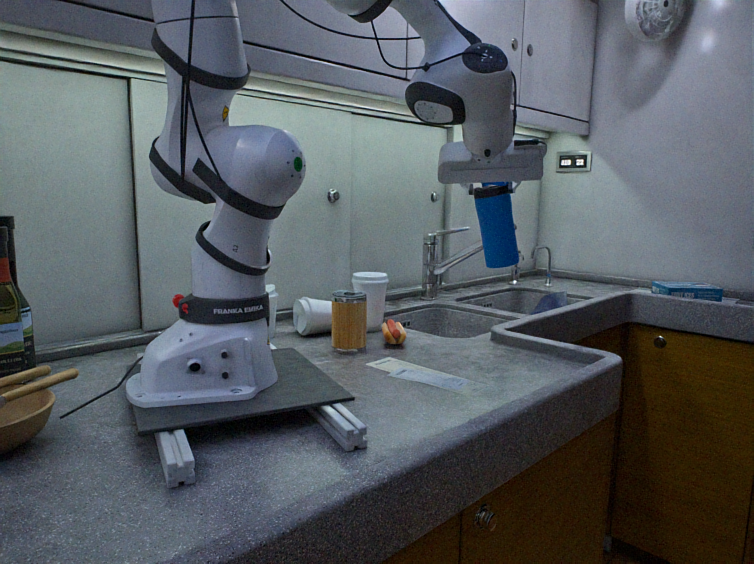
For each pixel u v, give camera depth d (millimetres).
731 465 1669
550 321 1443
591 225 2230
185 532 547
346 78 1293
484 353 1184
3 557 505
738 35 1821
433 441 689
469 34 965
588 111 2170
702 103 1914
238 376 817
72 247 1119
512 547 857
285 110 1409
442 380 1003
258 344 835
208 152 749
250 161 747
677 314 1718
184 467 629
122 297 1201
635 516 1890
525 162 1034
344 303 1144
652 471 1835
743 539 1666
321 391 838
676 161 1989
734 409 1648
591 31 2106
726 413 1664
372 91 1355
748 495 1645
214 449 723
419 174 1833
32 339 963
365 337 1182
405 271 1844
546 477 911
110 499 603
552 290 1994
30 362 959
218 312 802
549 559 959
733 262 1897
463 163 1038
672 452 1784
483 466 737
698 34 1901
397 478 611
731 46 1838
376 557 603
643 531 1876
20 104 1027
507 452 778
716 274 1937
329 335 1313
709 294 1773
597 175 2193
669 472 1797
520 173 1056
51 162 1074
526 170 1048
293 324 1416
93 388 938
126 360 1095
